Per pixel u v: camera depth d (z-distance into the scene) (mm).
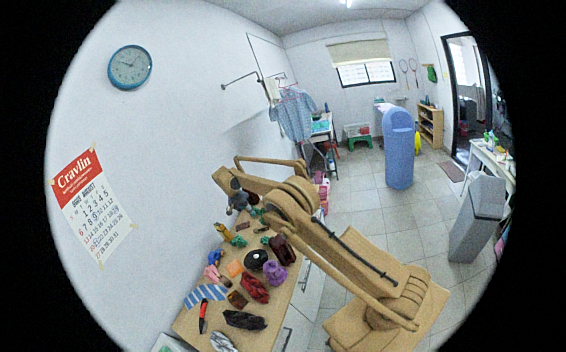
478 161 1280
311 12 1686
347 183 2433
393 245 1274
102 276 239
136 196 506
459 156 1674
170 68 665
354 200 2069
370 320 269
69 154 197
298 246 252
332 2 1338
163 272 533
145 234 510
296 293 633
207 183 926
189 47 770
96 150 329
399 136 1549
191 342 345
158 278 495
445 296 201
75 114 201
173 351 256
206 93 956
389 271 230
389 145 1732
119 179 435
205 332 406
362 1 1206
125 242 405
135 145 517
